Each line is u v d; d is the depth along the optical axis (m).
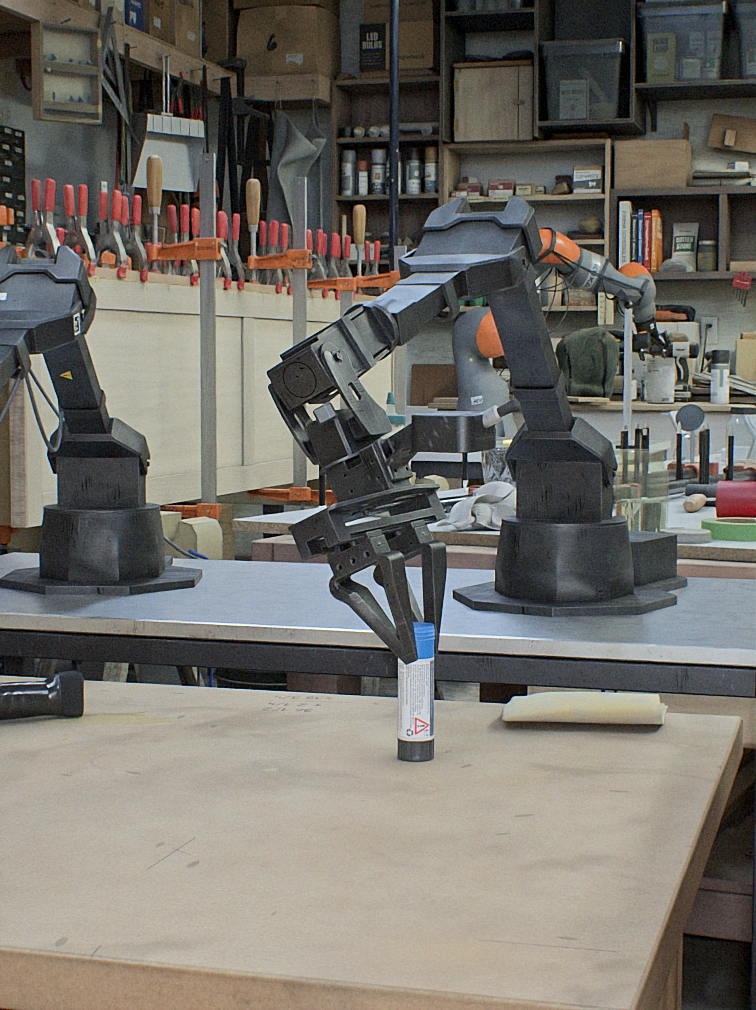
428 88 7.740
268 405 4.063
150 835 1.019
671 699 2.280
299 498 3.989
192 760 1.211
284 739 1.279
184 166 6.873
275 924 0.858
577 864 0.961
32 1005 0.820
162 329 3.542
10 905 0.886
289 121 7.456
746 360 7.288
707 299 7.525
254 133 7.748
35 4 5.760
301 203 3.943
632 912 0.876
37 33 5.799
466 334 5.865
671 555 1.833
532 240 1.482
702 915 2.561
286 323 4.151
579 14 7.574
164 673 5.598
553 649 1.491
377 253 4.733
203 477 3.537
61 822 1.047
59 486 1.846
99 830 1.029
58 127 7.299
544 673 1.496
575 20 7.581
